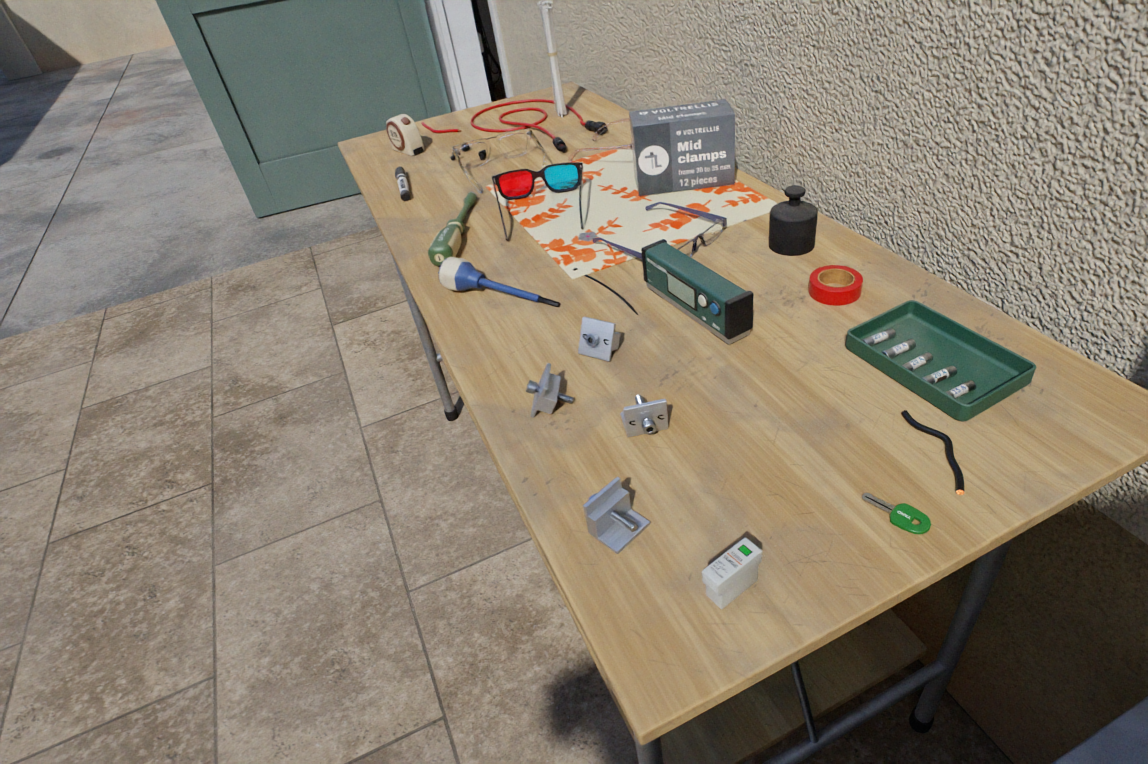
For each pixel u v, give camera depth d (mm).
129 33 6962
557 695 1227
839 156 934
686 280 757
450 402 1824
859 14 813
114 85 5922
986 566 819
